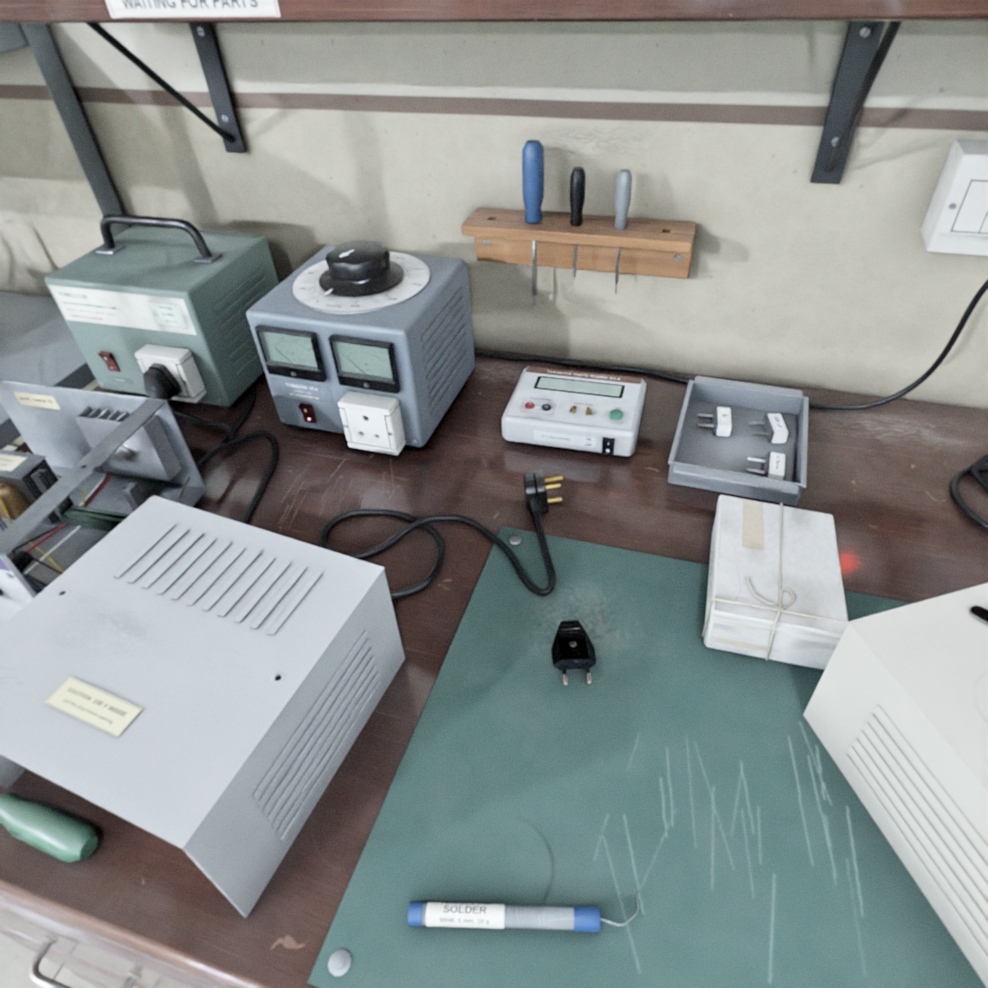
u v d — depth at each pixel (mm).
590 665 557
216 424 793
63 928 563
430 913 422
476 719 532
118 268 802
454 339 795
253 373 883
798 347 828
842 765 486
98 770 394
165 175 934
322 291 739
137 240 864
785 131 686
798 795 478
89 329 826
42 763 399
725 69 667
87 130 908
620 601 611
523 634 589
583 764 501
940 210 648
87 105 899
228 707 421
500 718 532
